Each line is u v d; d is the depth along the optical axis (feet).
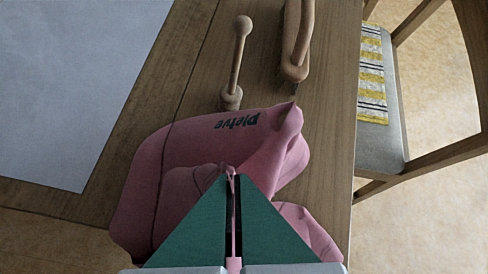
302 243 0.263
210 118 0.724
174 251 0.251
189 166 0.723
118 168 0.768
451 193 3.704
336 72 1.024
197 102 0.887
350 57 1.064
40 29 0.904
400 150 2.067
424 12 2.313
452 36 4.969
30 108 0.796
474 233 3.525
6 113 0.780
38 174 0.729
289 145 0.542
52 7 0.945
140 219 0.701
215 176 0.416
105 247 2.846
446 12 5.212
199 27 1.011
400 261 3.244
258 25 1.058
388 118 2.155
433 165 1.881
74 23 0.933
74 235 2.848
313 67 1.017
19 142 0.754
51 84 0.834
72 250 2.794
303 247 0.259
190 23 1.012
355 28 1.132
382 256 3.235
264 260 0.244
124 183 0.755
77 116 0.807
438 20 5.089
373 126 2.100
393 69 2.407
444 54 4.756
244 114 0.630
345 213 0.815
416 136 3.989
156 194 0.726
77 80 0.852
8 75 0.825
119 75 0.881
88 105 0.825
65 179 0.734
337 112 0.954
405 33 2.520
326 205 0.816
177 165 0.733
